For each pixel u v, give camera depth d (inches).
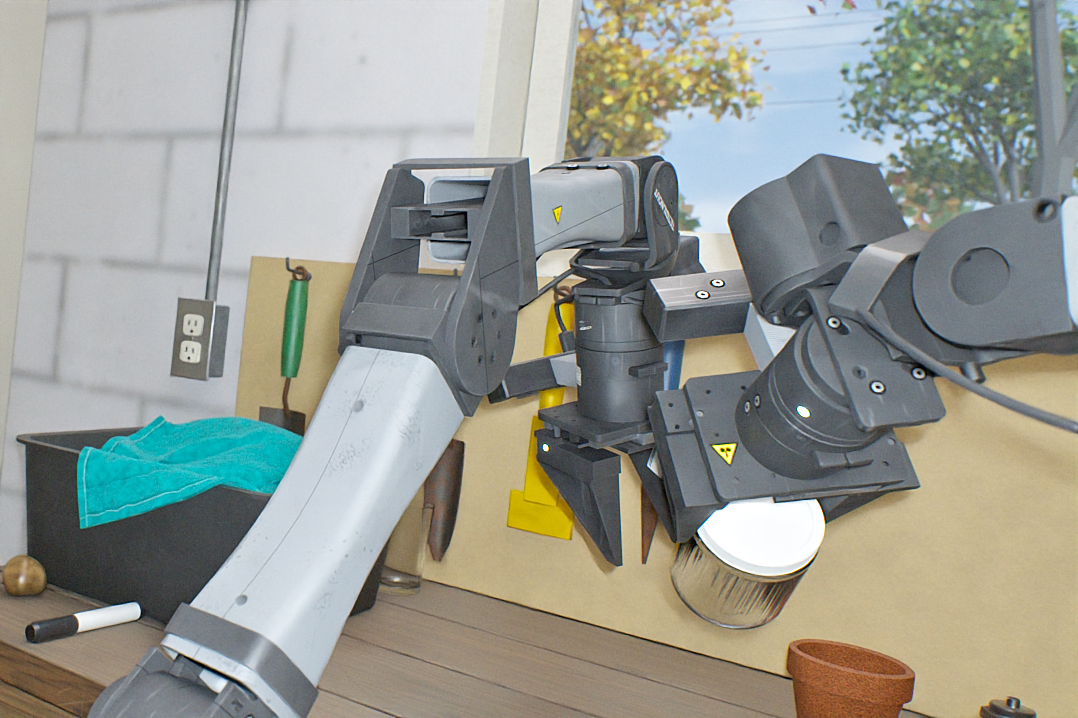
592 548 45.49
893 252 18.68
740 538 24.59
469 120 50.65
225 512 37.33
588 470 29.48
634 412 29.64
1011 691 36.52
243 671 17.95
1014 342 16.61
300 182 56.50
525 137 53.00
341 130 55.05
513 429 47.87
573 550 45.99
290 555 19.71
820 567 40.20
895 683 31.71
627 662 40.75
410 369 21.05
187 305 58.63
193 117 61.28
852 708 32.07
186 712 17.69
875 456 22.17
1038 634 36.13
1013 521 36.67
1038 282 15.94
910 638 38.36
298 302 53.90
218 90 60.22
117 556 40.50
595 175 26.19
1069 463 35.81
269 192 57.73
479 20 50.55
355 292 23.15
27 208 69.66
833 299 18.91
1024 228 16.21
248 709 18.04
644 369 29.11
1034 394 36.46
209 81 60.65
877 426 18.48
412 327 21.43
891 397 18.63
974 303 17.26
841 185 19.88
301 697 18.82
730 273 23.58
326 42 55.85
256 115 58.49
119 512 38.54
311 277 54.89
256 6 58.79
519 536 47.50
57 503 42.29
